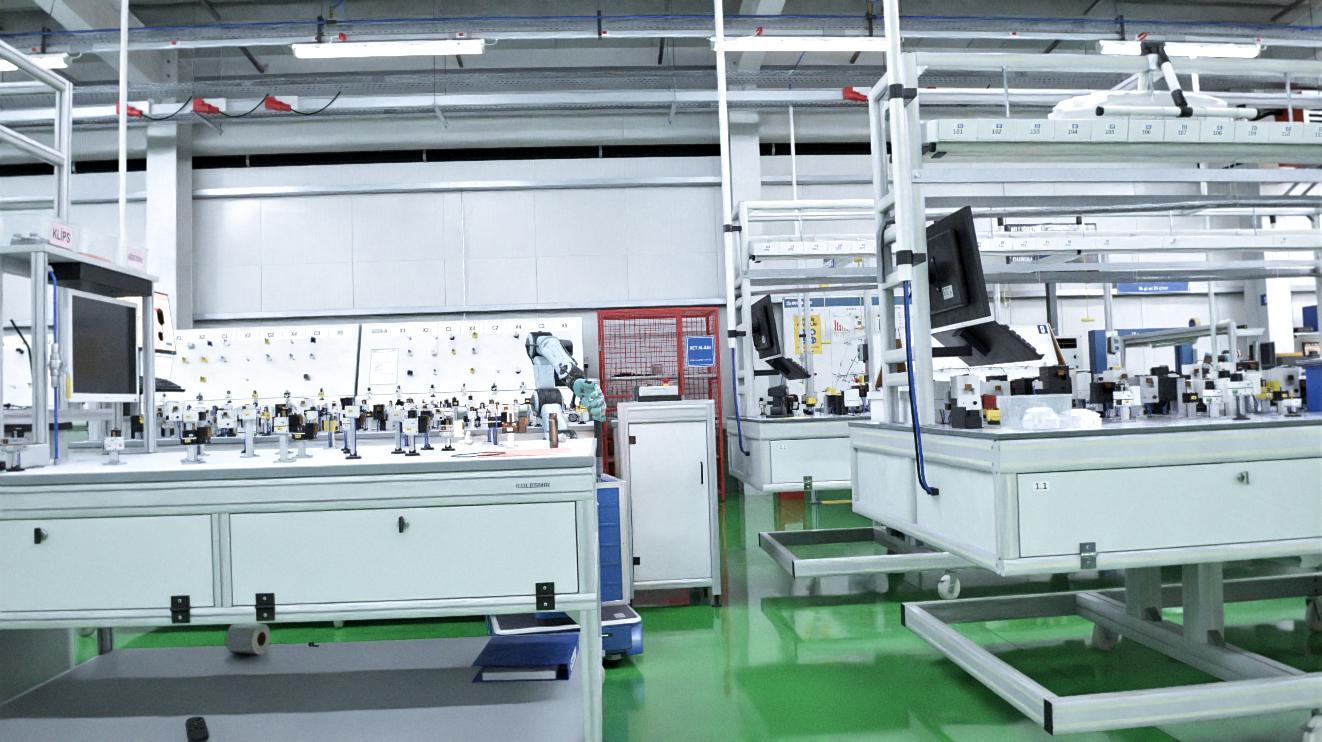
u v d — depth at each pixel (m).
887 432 2.822
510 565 2.044
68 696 2.429
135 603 1.985
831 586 4.538
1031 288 9.746
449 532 2.038
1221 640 2.460
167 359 6.907
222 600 2.003
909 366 2.450
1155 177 2.607
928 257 2.671
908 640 3.482
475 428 4.110
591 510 2.060
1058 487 2.023
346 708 2.316
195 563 1.998
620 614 3.359
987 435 2.069
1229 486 2.052
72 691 2.475
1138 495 2.036
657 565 4.180
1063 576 4.516
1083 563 2.017
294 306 9.218
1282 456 2.062
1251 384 2.162
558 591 2.049
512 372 7.018
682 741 2.534
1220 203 2.840
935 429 2.399
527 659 2.567
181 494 2.000
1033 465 2.020
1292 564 2.123
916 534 2.581
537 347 3.502
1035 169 2.582
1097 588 4.207
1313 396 2.497
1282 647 3.103
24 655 2.746
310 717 2.250
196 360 6.917
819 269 4.515
